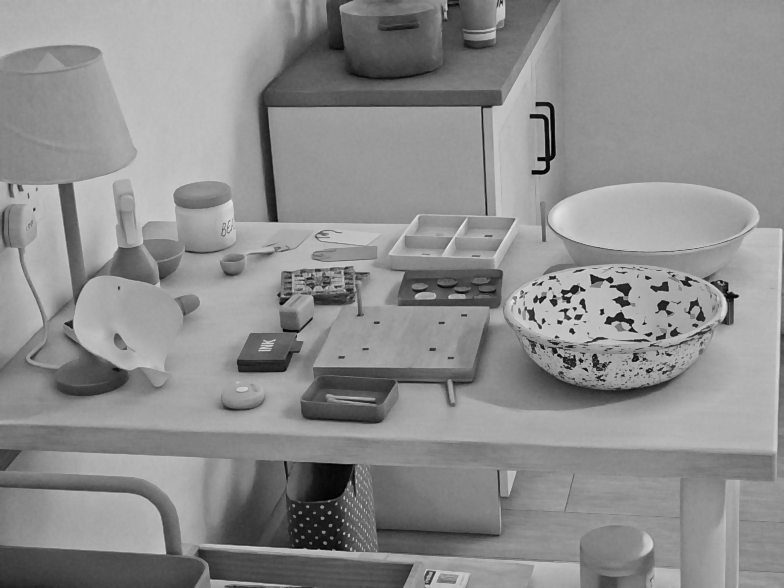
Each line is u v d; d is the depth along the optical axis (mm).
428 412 2011
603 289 2189
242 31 3164
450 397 2031
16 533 2270
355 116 3209
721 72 4106
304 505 2971
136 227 2284
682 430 1929
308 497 3292
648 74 4144
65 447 2055
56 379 2132
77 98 1968
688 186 2462
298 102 3217
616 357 1968
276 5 3369
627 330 2173
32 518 2317
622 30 4118
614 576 2569
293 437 1986
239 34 3147
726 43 4079
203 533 3006
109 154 1998
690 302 2135
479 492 3445
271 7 3337
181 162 2859
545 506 3568
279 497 3457
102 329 2117
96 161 1986
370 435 1967
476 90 3140
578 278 2181
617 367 1976
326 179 3267
